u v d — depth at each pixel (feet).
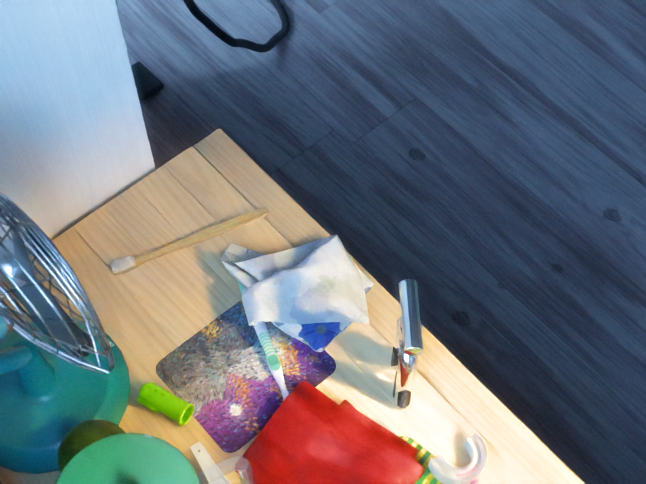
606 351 6.417
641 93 7.407
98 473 2.697
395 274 6.684
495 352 6.414
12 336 3.613
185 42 7.643
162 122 7.284
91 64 3.447
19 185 3.615
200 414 3.560
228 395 3.595
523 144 7.188
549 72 7.502
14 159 3.505
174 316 3.749
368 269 6.703
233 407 3.573
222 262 3.741
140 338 3.706
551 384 6.309
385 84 7.449
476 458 3.420
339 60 7.558
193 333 3.716
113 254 3.877
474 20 7.746
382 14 7.776
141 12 7.788
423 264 6.721
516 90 7.421
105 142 3.783
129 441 2.742
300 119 7.296
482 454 3.427
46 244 2.709
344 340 3.702
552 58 7.566
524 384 6.309
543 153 7.151
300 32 7.690
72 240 3.907
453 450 3.501
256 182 4.035
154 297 3.787
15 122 3.385
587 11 7.789
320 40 7.652
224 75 7.491
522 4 7.824
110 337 3.685
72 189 3.839
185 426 3.544
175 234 3.919
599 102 7.367
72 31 3.281
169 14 7.778
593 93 7.407
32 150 3.537
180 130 7.250
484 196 6.978
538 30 7.698
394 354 3.501
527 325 6.505
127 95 3.686
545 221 6.881
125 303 3.775
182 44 7.634
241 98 7.388
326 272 3.723
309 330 3.612
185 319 3.743
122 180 4.018
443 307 6.567
